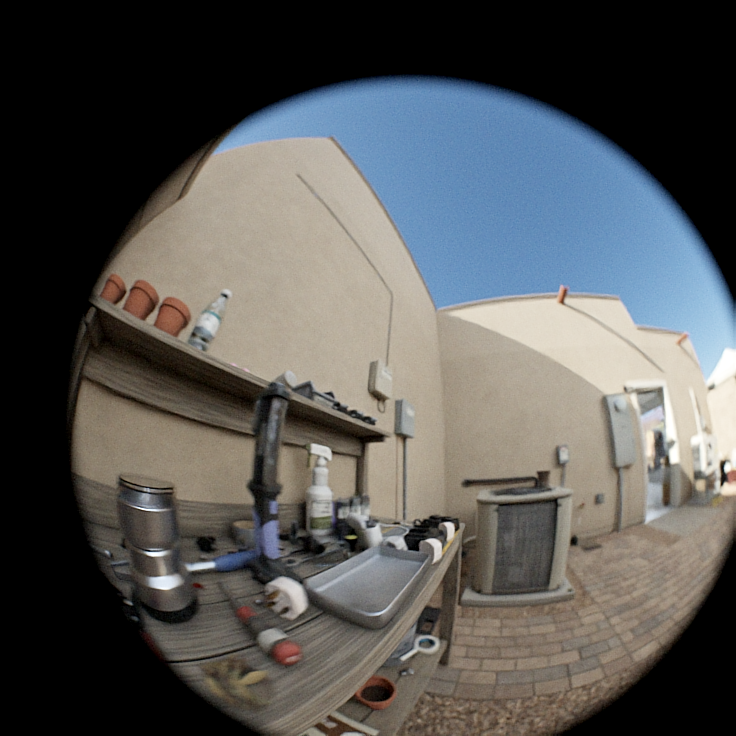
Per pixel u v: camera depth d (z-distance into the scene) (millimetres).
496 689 236
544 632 528
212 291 297
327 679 61
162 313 127
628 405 1713
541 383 2388
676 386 1172
